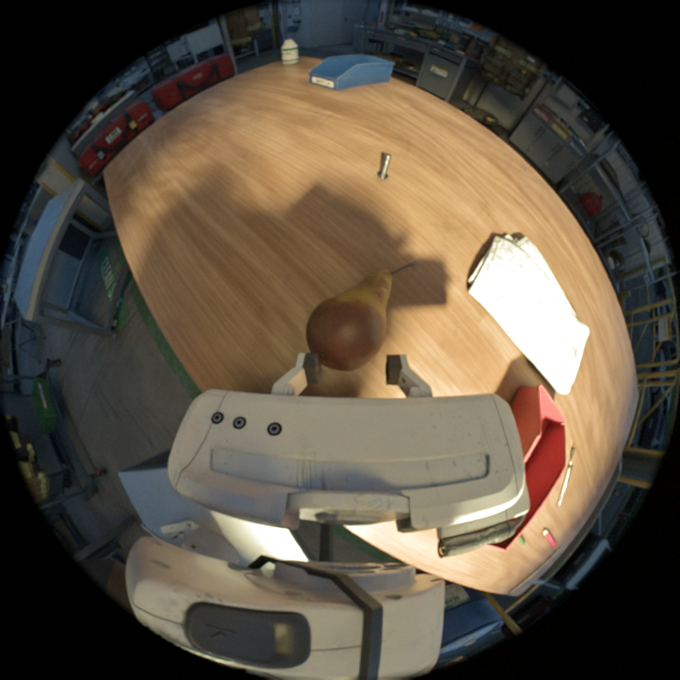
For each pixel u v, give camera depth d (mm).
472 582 200
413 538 217
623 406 252
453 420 110
